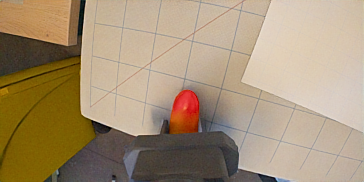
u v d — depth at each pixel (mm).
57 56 1433
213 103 260
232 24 225
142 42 261
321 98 218
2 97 712
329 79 209
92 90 307
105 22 266
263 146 259
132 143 201
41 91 944
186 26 240
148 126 298
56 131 989
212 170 153
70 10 391
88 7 266
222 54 238
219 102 258
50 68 1019
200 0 226
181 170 156
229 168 191
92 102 315
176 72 261
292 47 212
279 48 217
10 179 663
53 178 1557
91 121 1268
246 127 258
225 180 147
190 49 247
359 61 191
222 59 240
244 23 221
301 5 195
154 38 255
